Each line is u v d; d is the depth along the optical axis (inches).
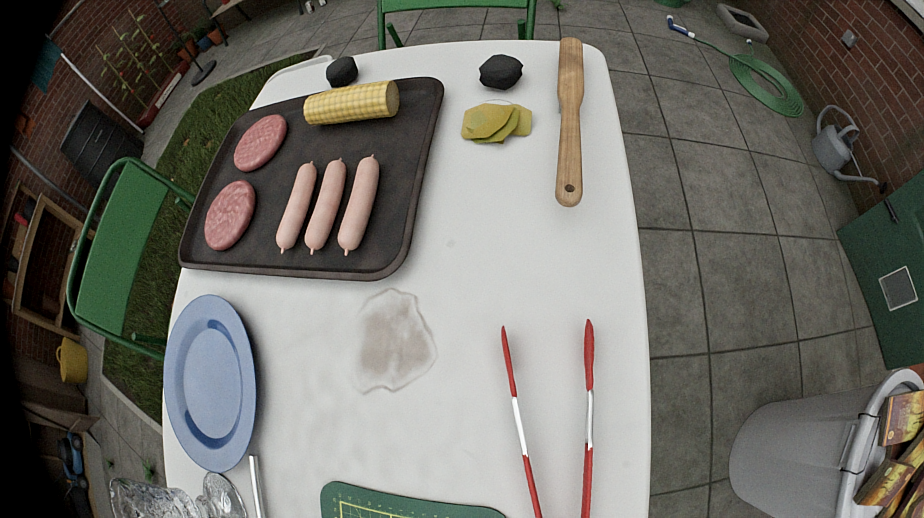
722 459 31.92
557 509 8.19
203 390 8.33
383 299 10.61
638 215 44.46
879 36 29.68
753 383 35.61
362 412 9.12
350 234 10.46
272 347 9.67
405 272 11.00
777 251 43.09
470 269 11.11
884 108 35.02
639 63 58.40
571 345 10.24
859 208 46.99
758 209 45.86
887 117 34.81
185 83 66.22
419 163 11.81
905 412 11.77
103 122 31.54
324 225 10.71
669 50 61.53
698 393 35.41
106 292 10.83
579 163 11.04
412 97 14.17
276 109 13.86
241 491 7.16
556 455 8.90
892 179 36.55
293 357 9.61
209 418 7.92
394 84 12.89
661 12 69.79
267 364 9.40
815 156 52.26
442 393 9.54
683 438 33.30
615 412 9.43
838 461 14.75
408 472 8.47
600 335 10.37
